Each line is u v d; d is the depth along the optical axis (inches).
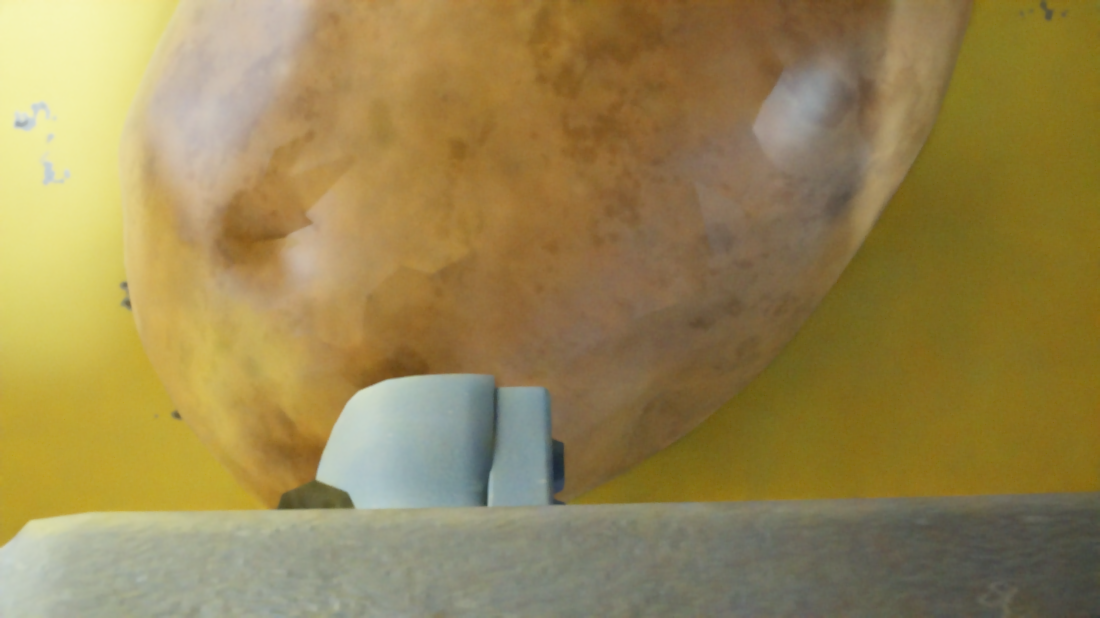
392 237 9.05
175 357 9.72
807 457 10.94
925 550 2.28
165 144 9.57
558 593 2.22
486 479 5.50
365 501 5.52
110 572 2.26
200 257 9.42
